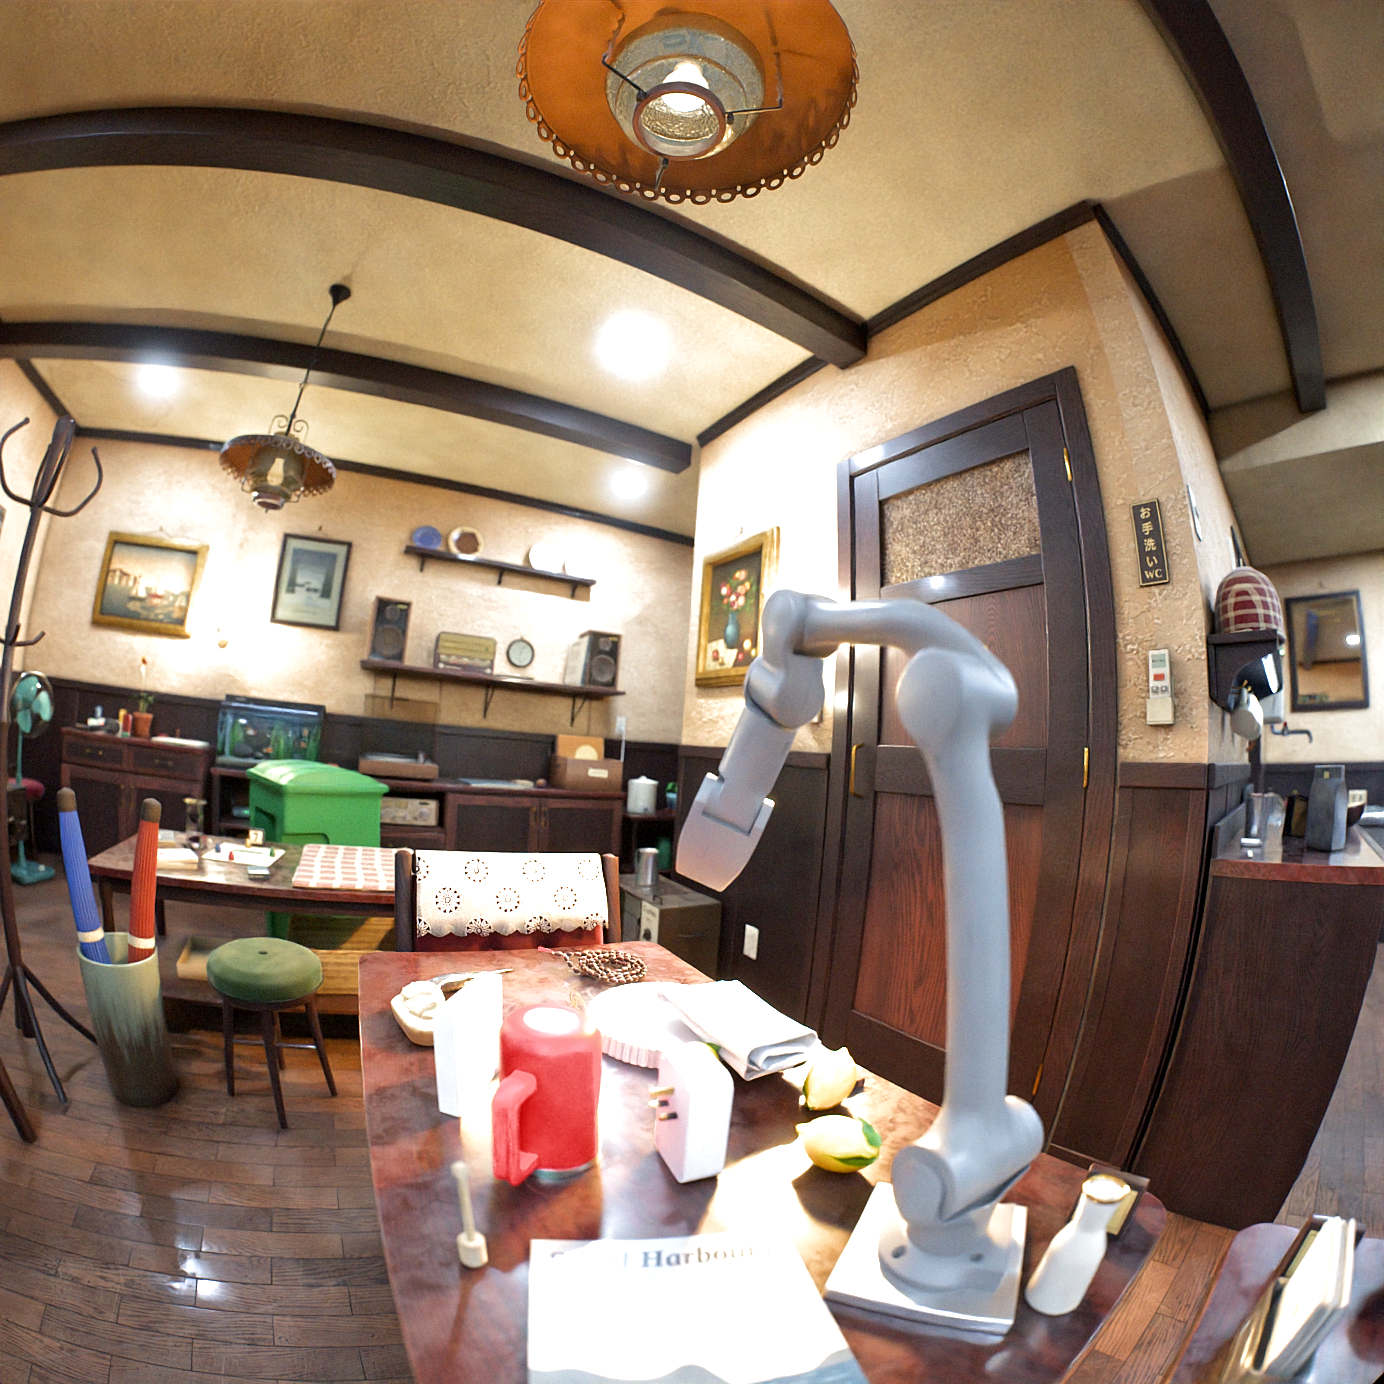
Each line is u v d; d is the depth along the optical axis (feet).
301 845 5.827
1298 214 2.071
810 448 6.913
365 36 2.134
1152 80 1.776
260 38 1.749
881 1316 0.768
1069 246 3.672
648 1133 1.613
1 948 3.088
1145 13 1.220
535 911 3.518
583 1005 2.631
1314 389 3.757
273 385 7.133
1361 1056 2.436
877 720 5.614
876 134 3.338
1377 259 1.760
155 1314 0.829
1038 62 2.123
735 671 7.604
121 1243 1.139
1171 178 2.618
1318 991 1.798
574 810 10.922
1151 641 3.307
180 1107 2.674
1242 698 3.228
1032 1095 3.401
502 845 10.136
